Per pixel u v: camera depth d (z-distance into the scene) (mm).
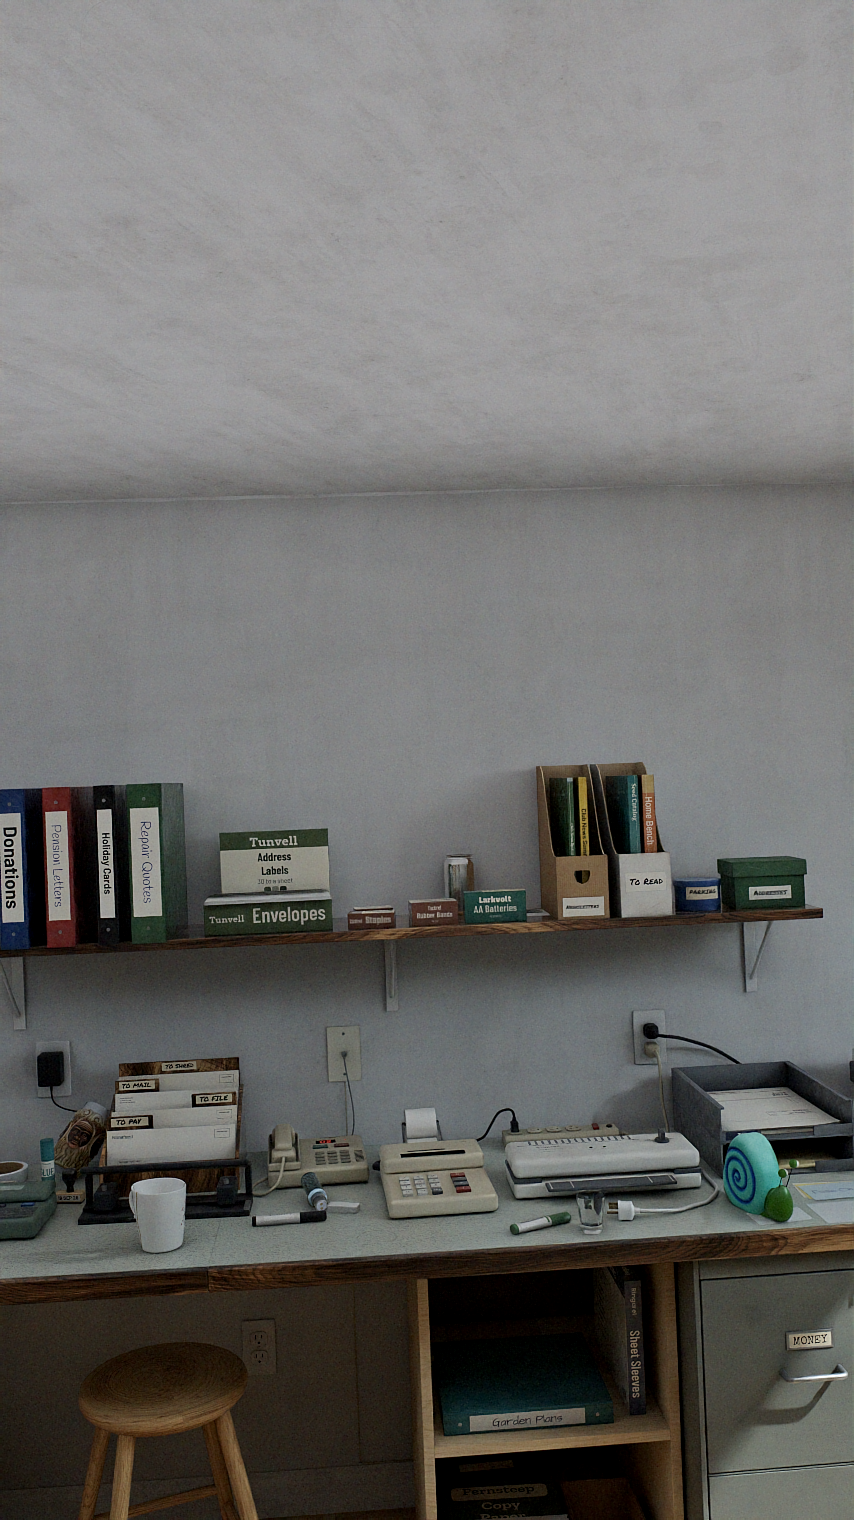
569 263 1485
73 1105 2555
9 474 2355
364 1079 2594
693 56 1059
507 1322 2538
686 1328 2065
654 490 2665
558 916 2386
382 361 1807
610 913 2469
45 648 2574
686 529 2668
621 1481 2344
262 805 2595
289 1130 2437
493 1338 2390
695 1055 2640
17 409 1960
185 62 1039
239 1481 2144
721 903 2567
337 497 2621
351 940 2351
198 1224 2144
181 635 2593
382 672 2618
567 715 2641
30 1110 2549
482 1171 2267
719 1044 2644
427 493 2633
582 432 2227
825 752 2675
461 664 2629
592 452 2369
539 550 2646
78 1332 2544
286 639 2607
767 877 2457
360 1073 2589
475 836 2622
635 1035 2628
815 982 2661
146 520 2594
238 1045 2579
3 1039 2549
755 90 1117
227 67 1049
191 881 2581
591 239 1420
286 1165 2311
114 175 1226
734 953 2651
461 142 1190
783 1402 2016
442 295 1568
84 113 1111
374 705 2615
